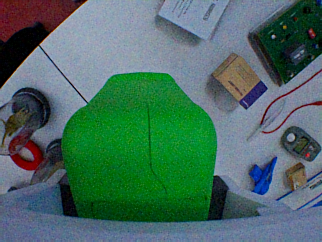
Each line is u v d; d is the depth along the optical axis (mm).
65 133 57
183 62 347
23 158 412
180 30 323
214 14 286
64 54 324
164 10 280
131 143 55
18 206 53
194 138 57
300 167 463
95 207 62
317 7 289
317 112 413
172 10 280
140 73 136
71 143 54
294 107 402
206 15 286
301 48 299
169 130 57
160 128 56
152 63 344
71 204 76
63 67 334
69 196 76
